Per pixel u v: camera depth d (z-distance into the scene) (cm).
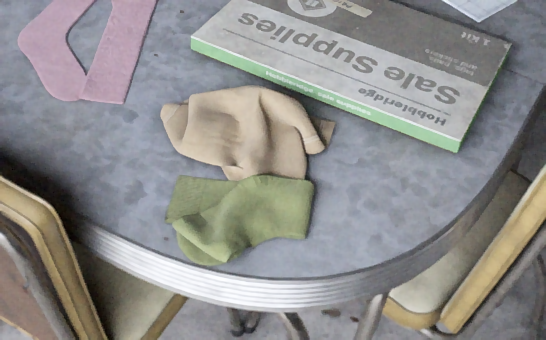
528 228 104.3
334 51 126.9
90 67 123.0
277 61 123.7
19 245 85.5
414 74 123.7
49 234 87.7
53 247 89.2
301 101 121.1
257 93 113.3
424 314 126.7
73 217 99.3
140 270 97.7
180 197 102.8
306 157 111.3
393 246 99.1
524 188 151.2
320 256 97.0
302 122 111.7
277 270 94.7
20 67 121.6
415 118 115.2
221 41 126.7
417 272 101.9
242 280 93.3
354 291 96.8
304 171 107.7
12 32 128.7
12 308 111.2
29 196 87.4
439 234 101.2
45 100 116.0
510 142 116.8
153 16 135.9
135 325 119.5
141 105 117.2
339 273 95.0
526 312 180.2
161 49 128.6
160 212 100.6
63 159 106.5
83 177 104.2
